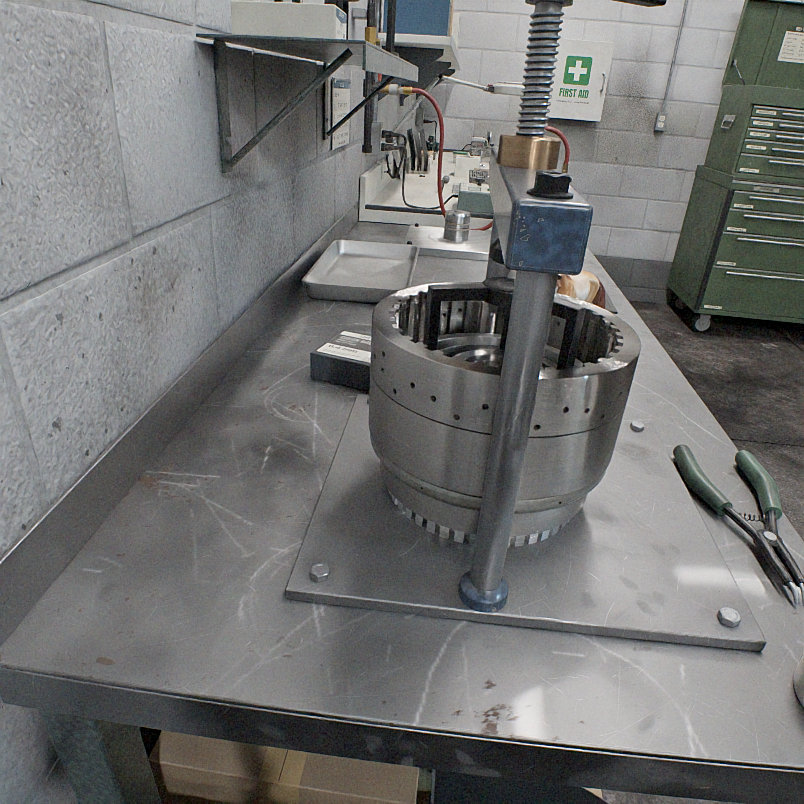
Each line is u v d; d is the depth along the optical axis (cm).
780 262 345.1
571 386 43.7
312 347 93.8
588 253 161.9
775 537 55.6
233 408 75.3
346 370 81.2
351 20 149.6
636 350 48.9
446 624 46.8
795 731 39.7
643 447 70.2
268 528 55.6
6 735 46.1
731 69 350.0
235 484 61.3
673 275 404.7
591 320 57.3
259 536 54.6
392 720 39.3
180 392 69.0
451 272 136.6
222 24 73.4
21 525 46.0
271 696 40.4
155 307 64.7
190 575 49.8
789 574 52.5
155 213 62.3
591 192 396.8
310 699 40.3
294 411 75.5
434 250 147.8
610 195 396.6
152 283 63.5
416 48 187.3
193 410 73.2
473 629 46.5
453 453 47.1
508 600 47.8
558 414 44.7
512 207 32.0
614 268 419.0
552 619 46.3
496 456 40.9
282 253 111.0
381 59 76.6
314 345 94.5
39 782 51.2
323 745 41.3
